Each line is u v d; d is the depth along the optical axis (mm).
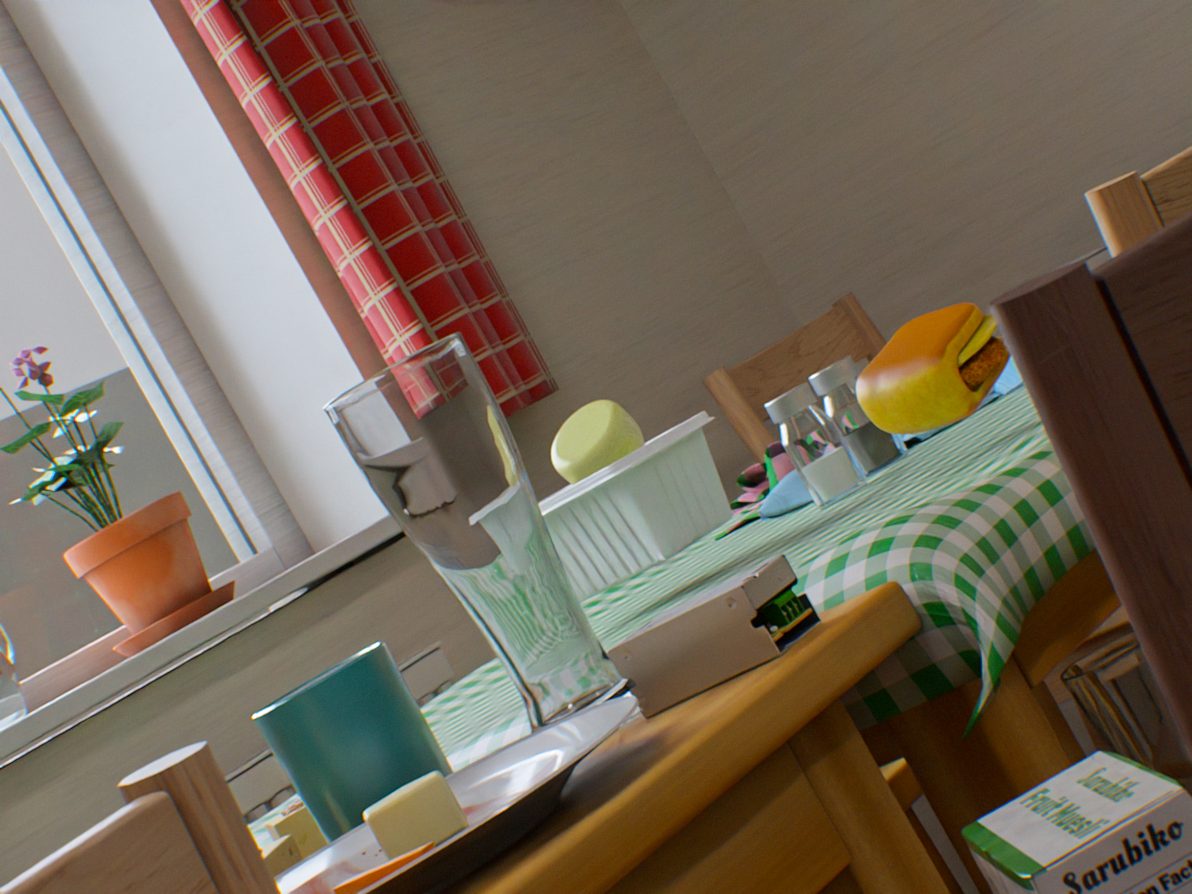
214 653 2610
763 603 1330
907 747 1485
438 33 3239
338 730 1429
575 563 1967
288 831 1534
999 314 745
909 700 1408
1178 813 985
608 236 3323
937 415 1670
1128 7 3172
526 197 3237
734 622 1329
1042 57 3249
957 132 3340
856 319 3237
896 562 1393
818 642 1311
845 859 1322
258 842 1758
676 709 1343
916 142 3375
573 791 1256
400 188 2887
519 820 1189
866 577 1405
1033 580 1441
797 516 2074
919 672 1397
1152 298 762
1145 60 3181
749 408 2965
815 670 1298
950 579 1368
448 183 2999
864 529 1461
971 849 1105
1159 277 766
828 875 1307
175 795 818
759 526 2185
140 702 2522
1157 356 758
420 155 2941
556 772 1155
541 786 1152
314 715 1429
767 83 3461
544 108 3332
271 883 833
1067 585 1567
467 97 3231
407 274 2841
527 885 1103
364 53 2938
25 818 2380
